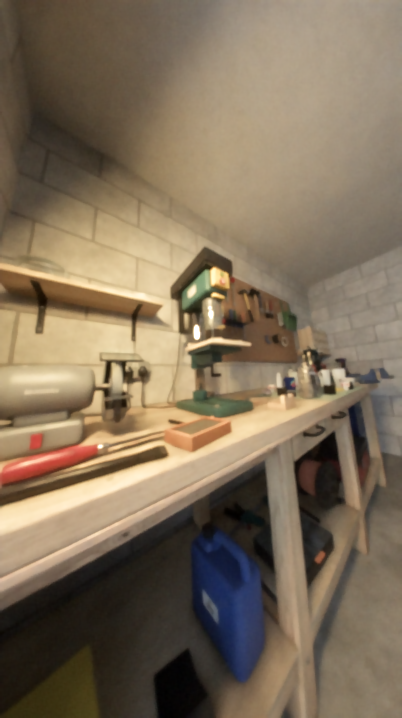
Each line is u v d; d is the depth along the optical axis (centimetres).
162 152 98.7
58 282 59.7
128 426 49.0
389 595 68.0
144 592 59.2
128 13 57.6
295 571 47.3
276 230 159.3
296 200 131.6
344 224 155.6
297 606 45.4
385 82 75.4
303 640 44.6
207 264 66.8
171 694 36.3
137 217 104.3
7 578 14.1
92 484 21.3
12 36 54.5
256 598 45.0
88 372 41.3
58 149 82.9
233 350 66.4
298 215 144.7
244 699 36.6
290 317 202.5
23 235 69.4
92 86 73.4
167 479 24.1
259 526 84.1
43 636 48.3
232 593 42.9
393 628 58.4
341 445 97.4
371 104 82.5
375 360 200.7
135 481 21.7
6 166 61.9
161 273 108.2
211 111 83.6
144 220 107.0
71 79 71.0
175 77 72.7
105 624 51.0
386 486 134.7
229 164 106.5
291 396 62.6
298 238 170.2
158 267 107.5
